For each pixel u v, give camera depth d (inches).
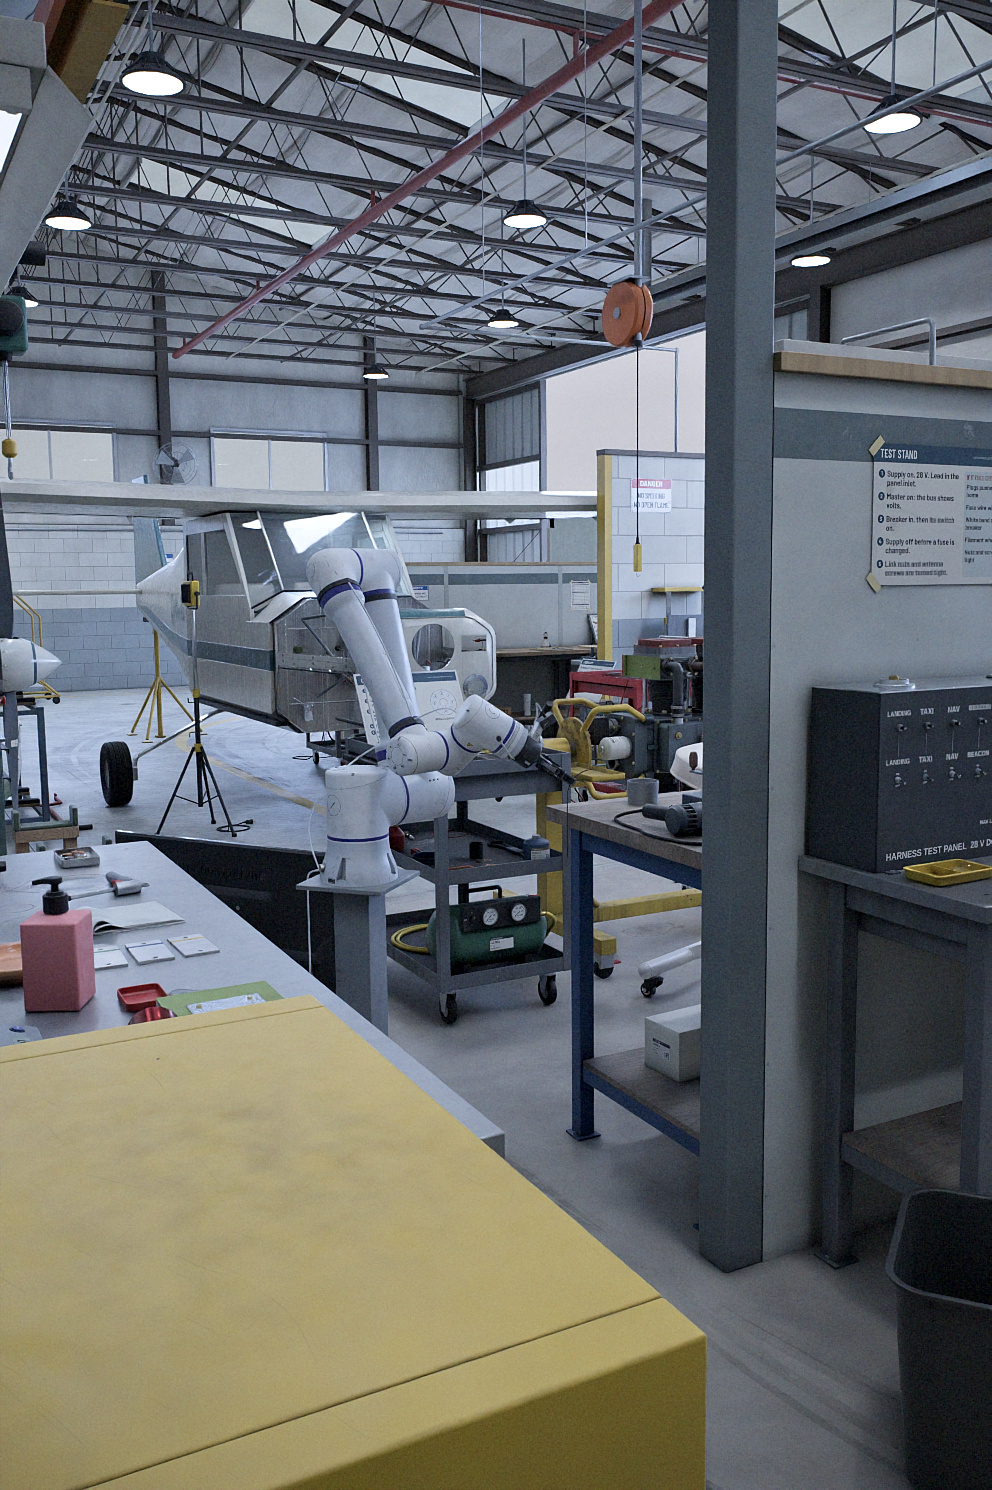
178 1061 37.56
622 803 130.01
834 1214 106.13
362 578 129.28
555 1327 23.87
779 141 382.42
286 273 519.60
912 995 112.34
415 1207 28.55
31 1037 62.04
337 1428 21.08
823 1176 109.44
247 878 167.85
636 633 360.50
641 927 211.89
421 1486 20.97
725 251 96.54
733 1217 105.05
